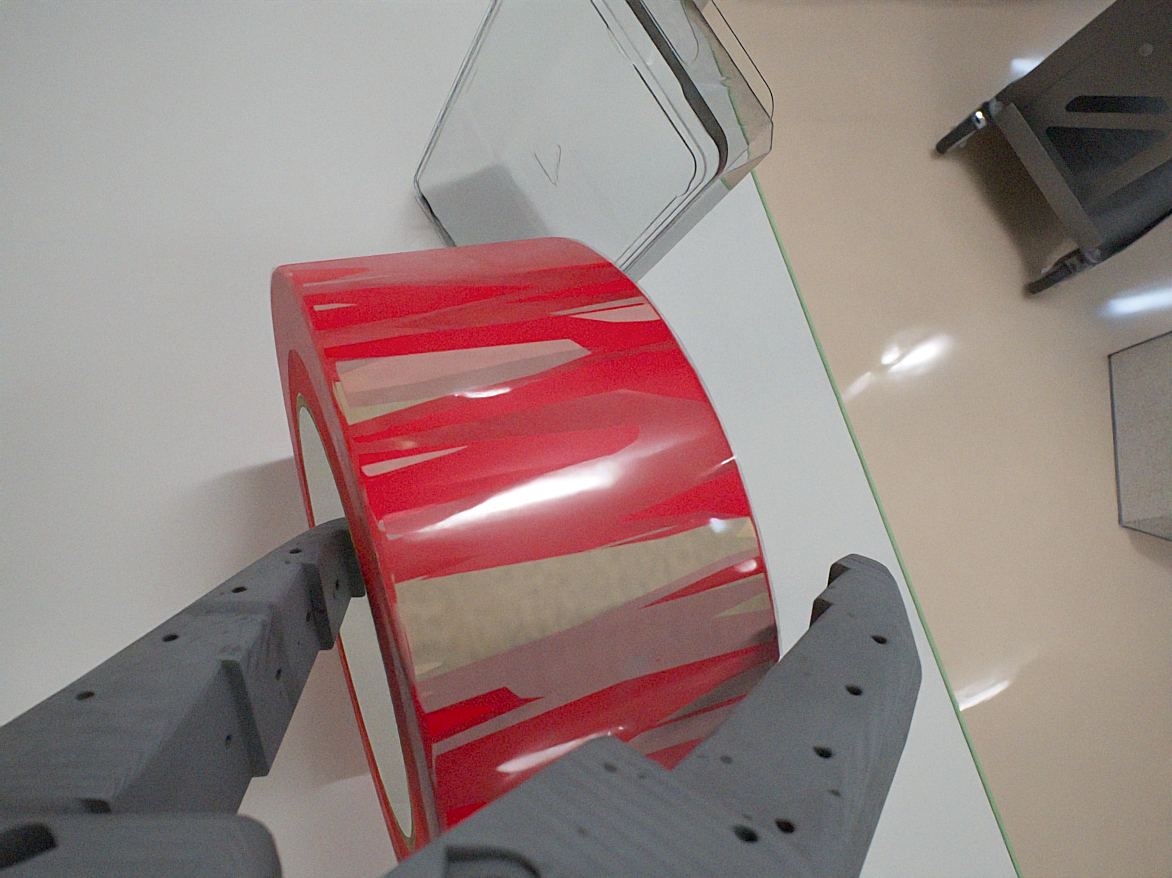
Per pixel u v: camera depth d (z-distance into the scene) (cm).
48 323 18.9
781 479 25.4
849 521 25.9
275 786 18.1
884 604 9.0
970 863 24.2
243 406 20.0
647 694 9.4
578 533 9.2
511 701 8.6
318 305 10.1
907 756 24.4
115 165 20.4
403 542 8.4
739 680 10.0
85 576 17.8
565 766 5.1
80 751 6.6
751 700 7.4
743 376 25.9
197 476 19.2
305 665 9.8
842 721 7.2
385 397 9.2
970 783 25.0
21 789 6.1
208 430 19.5
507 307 10.6
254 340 20.5
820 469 26.1
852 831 6.2
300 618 9.6
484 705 8.5
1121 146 167.7
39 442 18.1
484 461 9.1
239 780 8.3
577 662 9.0
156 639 8.2
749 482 24.9
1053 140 159.3
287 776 18.2
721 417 25.2
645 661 9.4
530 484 9.2
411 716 8.7
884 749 7.0
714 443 10.2
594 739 5.5
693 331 25.6
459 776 8.4
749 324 26.6
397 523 8.5
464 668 8.4
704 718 9.9
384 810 16.4
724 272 26.7
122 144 20.6
